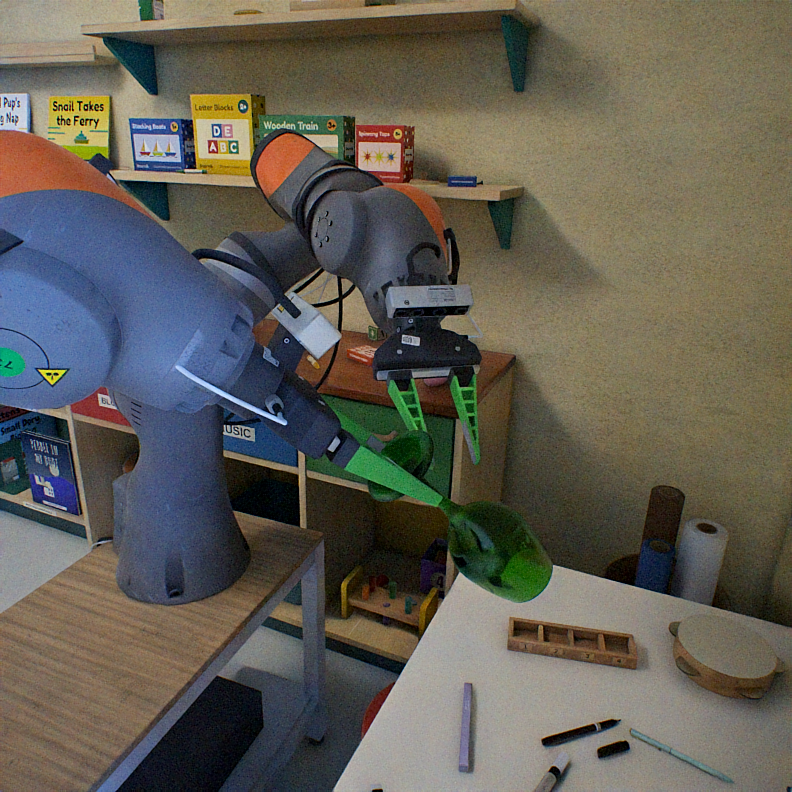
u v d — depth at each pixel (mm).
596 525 1785
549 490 1810
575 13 1420
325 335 451
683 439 1615
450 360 707
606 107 1453
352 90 1678
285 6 1681
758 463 1560
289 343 477
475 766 868
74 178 379
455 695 980
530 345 1700
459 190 1427
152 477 1056
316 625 1374
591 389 1670
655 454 1656
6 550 2189
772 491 1568
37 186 363
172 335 408
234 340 434
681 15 1343
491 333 1733
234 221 1955
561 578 1255
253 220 1926
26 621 1065
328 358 1636
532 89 1503
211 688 1337
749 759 888
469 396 705
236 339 435
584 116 1477
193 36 1689
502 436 1736
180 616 1085
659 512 1406
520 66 1453
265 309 1104
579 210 1545
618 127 1456
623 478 1711
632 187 1483
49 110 2090
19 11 2035
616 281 1561
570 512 1805
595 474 1739
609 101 1447
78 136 2053
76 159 401
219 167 1777
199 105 1744
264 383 466
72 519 2214
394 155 1553
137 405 1003
